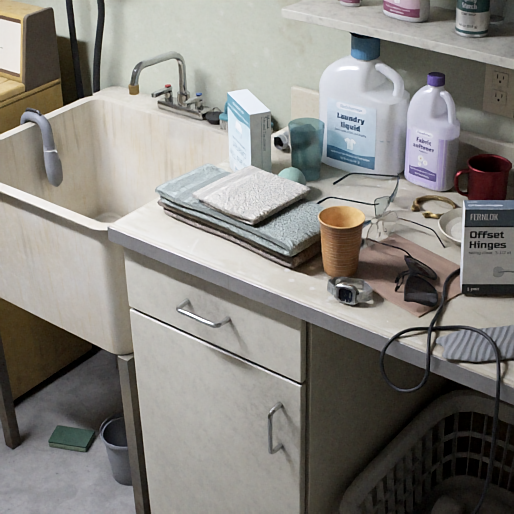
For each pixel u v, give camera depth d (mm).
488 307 1722
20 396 2991
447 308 1722
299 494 2008
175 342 2050
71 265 2212
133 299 2078
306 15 2019
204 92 2564
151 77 2660
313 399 1906
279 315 1826
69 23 2682
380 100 2054
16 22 2572
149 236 1954
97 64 2675
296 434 1935
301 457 1959
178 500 2292
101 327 2252
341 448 2072
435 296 1737
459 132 2042
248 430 2022
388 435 2248
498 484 2396
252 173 1993
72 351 3069
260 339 1885
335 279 1774
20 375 2918
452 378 1610
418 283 1739
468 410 2371
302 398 1888
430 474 2370
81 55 2795
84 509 2587
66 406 2948
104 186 2778
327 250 1786
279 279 1813
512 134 2071
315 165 2205
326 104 2133
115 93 2694
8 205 2261
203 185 1994
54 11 2789
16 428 2772
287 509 2053
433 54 2108
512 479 2444
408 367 2221
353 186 2116
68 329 2345
